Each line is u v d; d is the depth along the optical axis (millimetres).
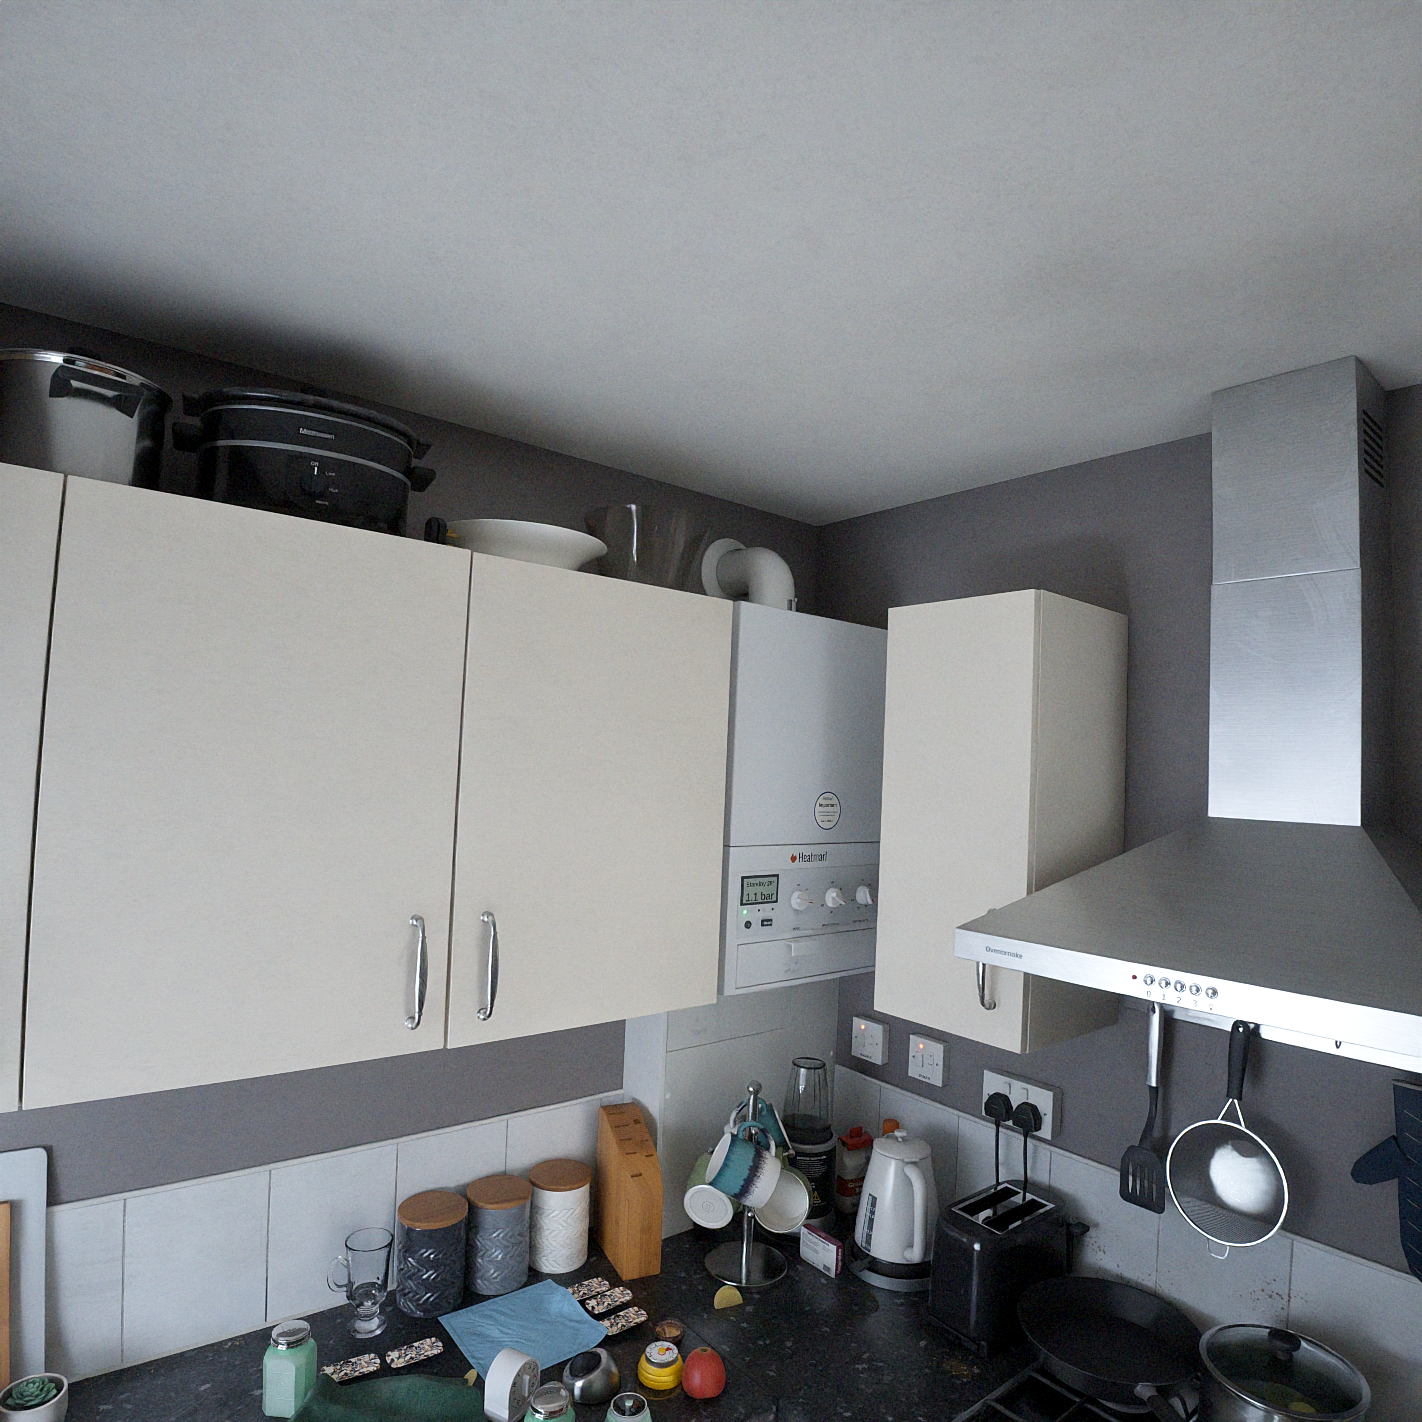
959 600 1484
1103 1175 1519
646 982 1474
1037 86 743
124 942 1008
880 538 2038
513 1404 1196
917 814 1521
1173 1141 1369
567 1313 1453
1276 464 1244
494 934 1269
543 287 1123
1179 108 755
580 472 1776
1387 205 859
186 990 1048
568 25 703
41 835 959
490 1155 1622
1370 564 1186
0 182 912
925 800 1510
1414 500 1240
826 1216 1755
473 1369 1292
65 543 976
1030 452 1624
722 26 698
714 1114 1803
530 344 1285
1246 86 722
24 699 950
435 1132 1556
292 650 1133
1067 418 1459
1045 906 1198
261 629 1109
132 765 1017
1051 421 1475
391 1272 1500
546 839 1361
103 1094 989
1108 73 722
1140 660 1548
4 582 939
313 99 792
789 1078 1938
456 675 1274
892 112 787
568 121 817
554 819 1370
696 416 1534
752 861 1652
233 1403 1189
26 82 764
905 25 688
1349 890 1016
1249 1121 1353
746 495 1975
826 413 1494
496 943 1269
